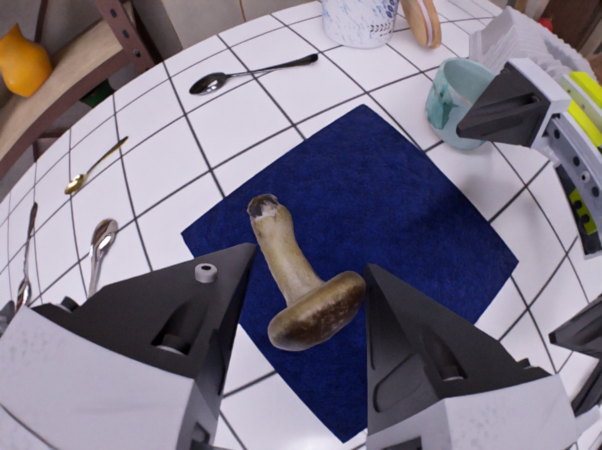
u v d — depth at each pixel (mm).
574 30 982
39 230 249
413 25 285
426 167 234
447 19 340
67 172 274
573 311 180
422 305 73
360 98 273
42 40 338
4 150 290
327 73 289
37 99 312
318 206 227
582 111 83
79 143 289
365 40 285
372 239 215
